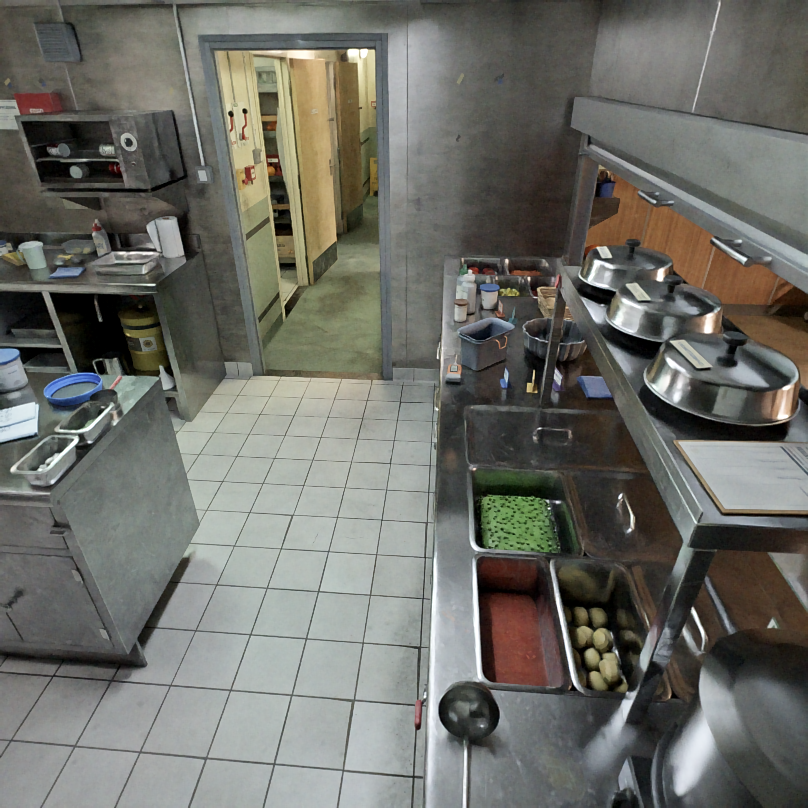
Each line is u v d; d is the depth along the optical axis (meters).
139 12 2.766
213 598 2.220
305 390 3.672
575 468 1.507
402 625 2.107
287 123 4.699
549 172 3.001
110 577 1.724
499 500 1.486
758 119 1.242
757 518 0.684
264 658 1.991
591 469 1.503
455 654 1.032
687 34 1.636
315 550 2.442
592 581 1.248
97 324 3.389
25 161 3.205
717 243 1.272
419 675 1.934
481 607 1.245
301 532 2.536
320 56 5.606
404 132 2.955
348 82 6.628
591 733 0.908
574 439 1.633
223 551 2.438
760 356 0.882
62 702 1.856
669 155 1.525
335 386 3.714
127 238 3.379
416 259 3.320
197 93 2.939
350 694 1.874
